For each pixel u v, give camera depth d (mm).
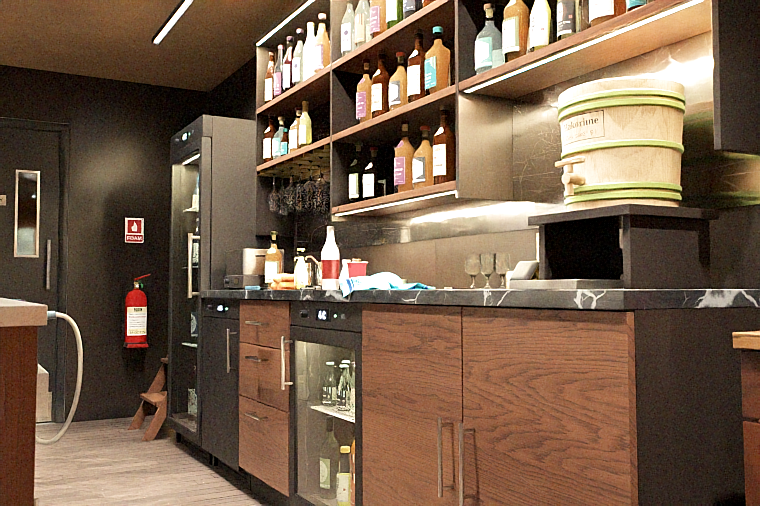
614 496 1466
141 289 5516
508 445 1748
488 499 1809
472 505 1865
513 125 2562
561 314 1604
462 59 2473
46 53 4886
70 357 5259
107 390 5370
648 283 1690
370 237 3438
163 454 4203
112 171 5453
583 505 1537
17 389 1101
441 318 2001
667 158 1759
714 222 1878
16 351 1103
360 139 3249
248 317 3333
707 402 1547
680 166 1816
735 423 1587
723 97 1616
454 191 2481
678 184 1800
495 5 2552
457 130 2459
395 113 2814
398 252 3223
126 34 4522
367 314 2364
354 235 3578
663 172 1754
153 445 4447
